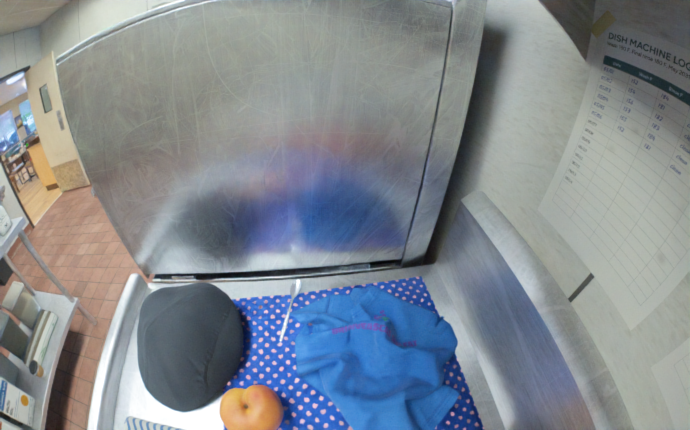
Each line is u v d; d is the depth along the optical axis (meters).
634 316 0.144
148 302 0.303
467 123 0.460
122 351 0.300
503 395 0.302
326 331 0.384
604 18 0.123
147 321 0.276
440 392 0.324
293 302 0.457
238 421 0.225
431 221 0.492
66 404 0.502
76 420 0.472
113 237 1.621
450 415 0.301
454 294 0.480
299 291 0.474
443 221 0.602
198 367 0.270
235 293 0.462
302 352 0.377
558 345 0.218
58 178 1.966
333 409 0.310
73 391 0.593
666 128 0.100
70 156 1.886
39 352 0.468
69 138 1.744
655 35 0.072
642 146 0.134
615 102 0.155
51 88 1.225
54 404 0.442
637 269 0.149
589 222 0.218
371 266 0.551
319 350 0.381
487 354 0.360
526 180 0.326
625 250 0.166
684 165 0.087
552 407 0.200
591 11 0.131
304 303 0.458
